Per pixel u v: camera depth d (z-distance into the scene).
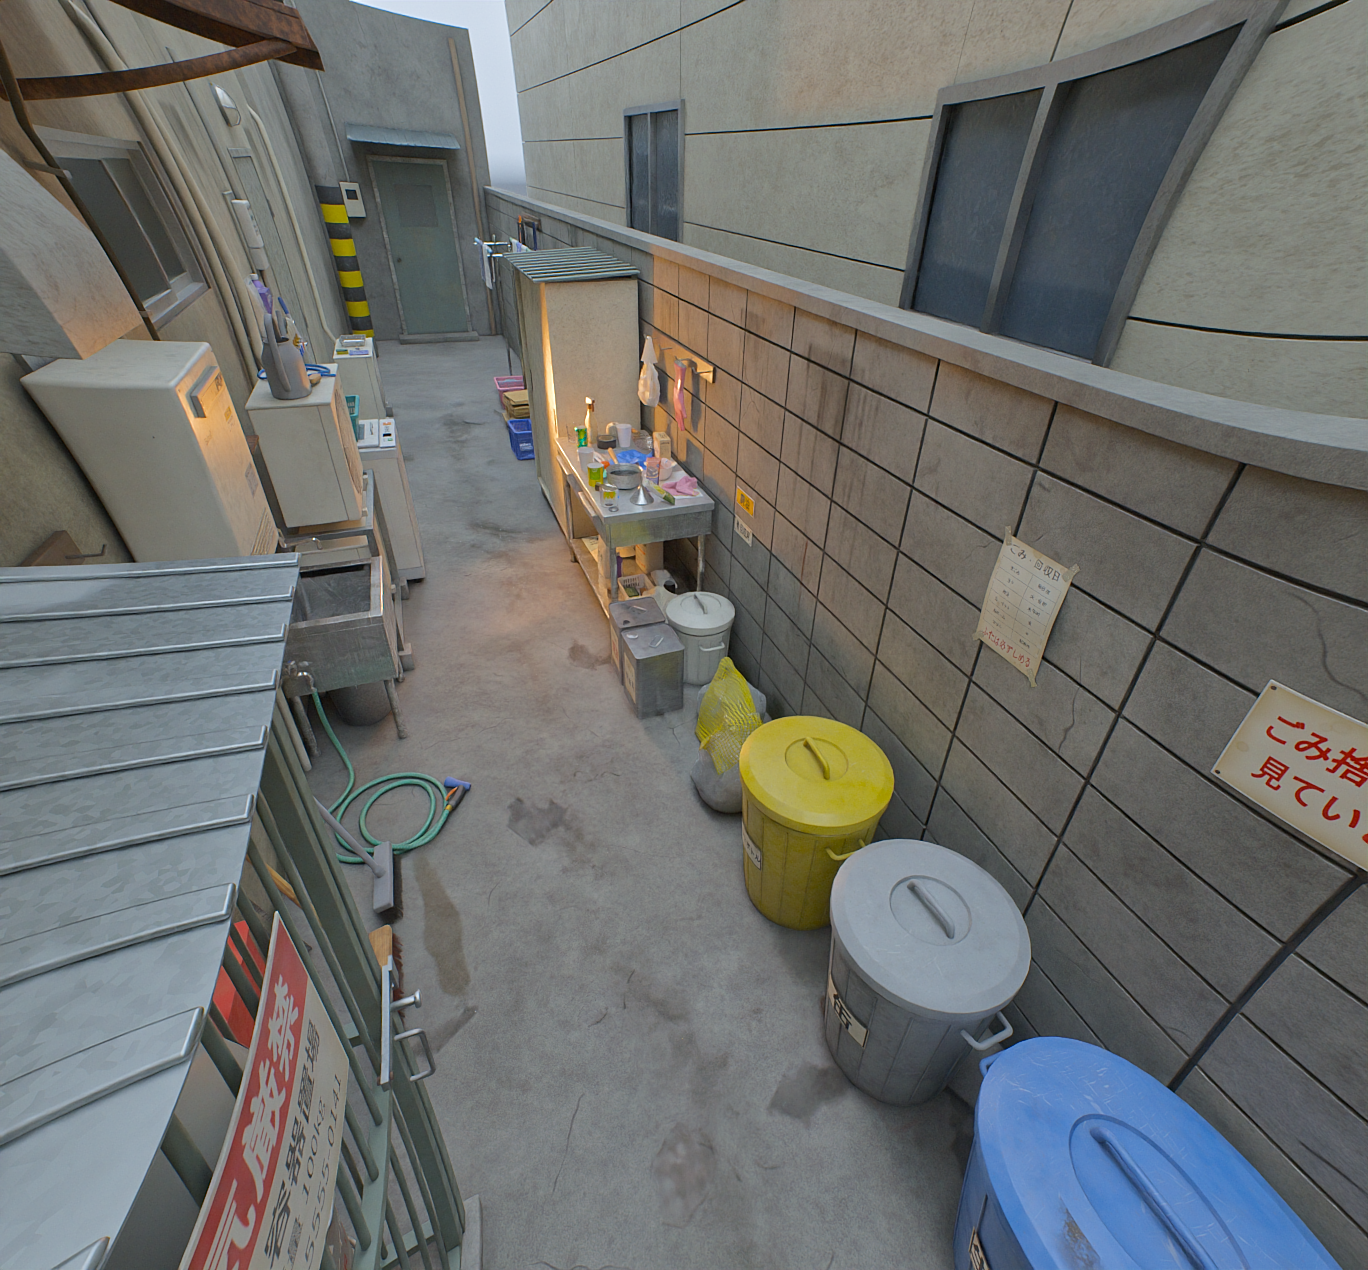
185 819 0.466
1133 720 1.461
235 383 3.147
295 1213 0.683
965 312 2.459
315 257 7.397
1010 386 1.608
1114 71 1.910
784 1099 1.956
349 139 8.112
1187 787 1.379
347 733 3.151
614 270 3.855
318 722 3.209
